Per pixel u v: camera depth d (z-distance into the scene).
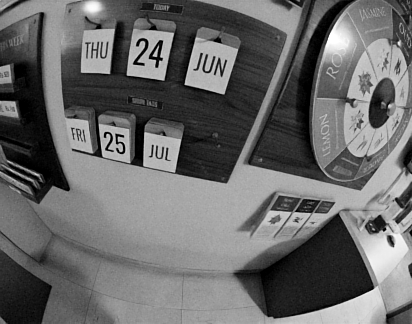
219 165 0.358
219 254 0.726
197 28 0.194
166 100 0.267
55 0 0.110
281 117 0.288
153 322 0.593
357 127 0.262
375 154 0.310
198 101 0.271
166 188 0.423
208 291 0.848
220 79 0.233
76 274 0.640
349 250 0.436
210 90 0.244
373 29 0.121
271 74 0.238
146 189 0.426
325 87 0.219
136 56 0.203
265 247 0.704
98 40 0.175
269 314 0.723
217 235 0.591
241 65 0.231
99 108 0.266
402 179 0.477
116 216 0.519
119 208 0.487
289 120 0.291
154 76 0.226
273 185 0.425
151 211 0.490
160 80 0.245
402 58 0.128
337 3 0.129
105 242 0.694
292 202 0.444
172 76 0.242
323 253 0.571
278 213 0.463
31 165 0.349
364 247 0.378
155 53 0.203
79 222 0.582
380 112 0.230
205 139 0.318
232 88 0.256
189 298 0.782
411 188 0.581
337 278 0.431
